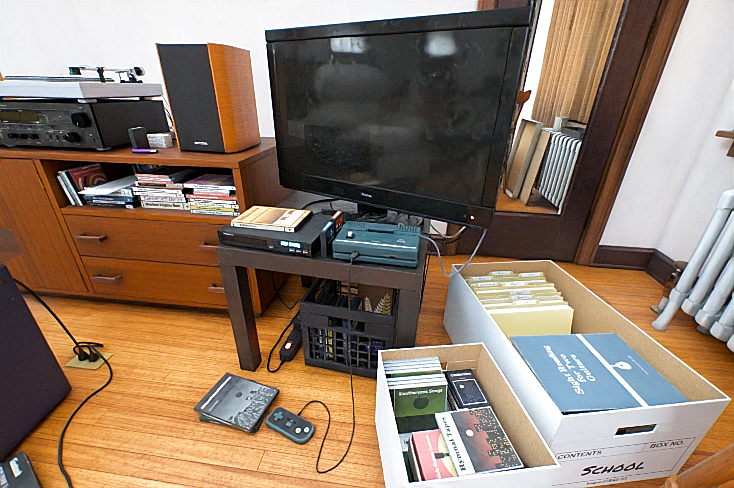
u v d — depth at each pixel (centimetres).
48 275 128.4
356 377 103.7
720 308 106.7
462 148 81.7
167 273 120.2
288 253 83.6
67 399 94.8
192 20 147.1
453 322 116.8
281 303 138.1
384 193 98.1
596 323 100.0
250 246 85.2
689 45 128.5
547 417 67.1
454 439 63.6
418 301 78.7
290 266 83.2
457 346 81.2
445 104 80.0
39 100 113.5
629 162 149.4
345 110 95.1
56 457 80.2
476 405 73.6
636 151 147.1
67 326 123.0
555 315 102.1
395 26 79.1
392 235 82.7
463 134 80.4
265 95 157.1
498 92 73.2
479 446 62.4
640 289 152.3
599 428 65.9
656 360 81.9
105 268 123.0
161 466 78.7
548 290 112.3
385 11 136.4
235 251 85.3
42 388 87.0
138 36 152.9
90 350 105.7
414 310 80.1
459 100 78.0
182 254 115.5
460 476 57.6
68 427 87.2
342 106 95.1
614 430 66.9
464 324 107.2
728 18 123.6
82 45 157.9
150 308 133.6
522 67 69.3
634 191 154.5
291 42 96.2
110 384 99.8
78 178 115.4
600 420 64.7
